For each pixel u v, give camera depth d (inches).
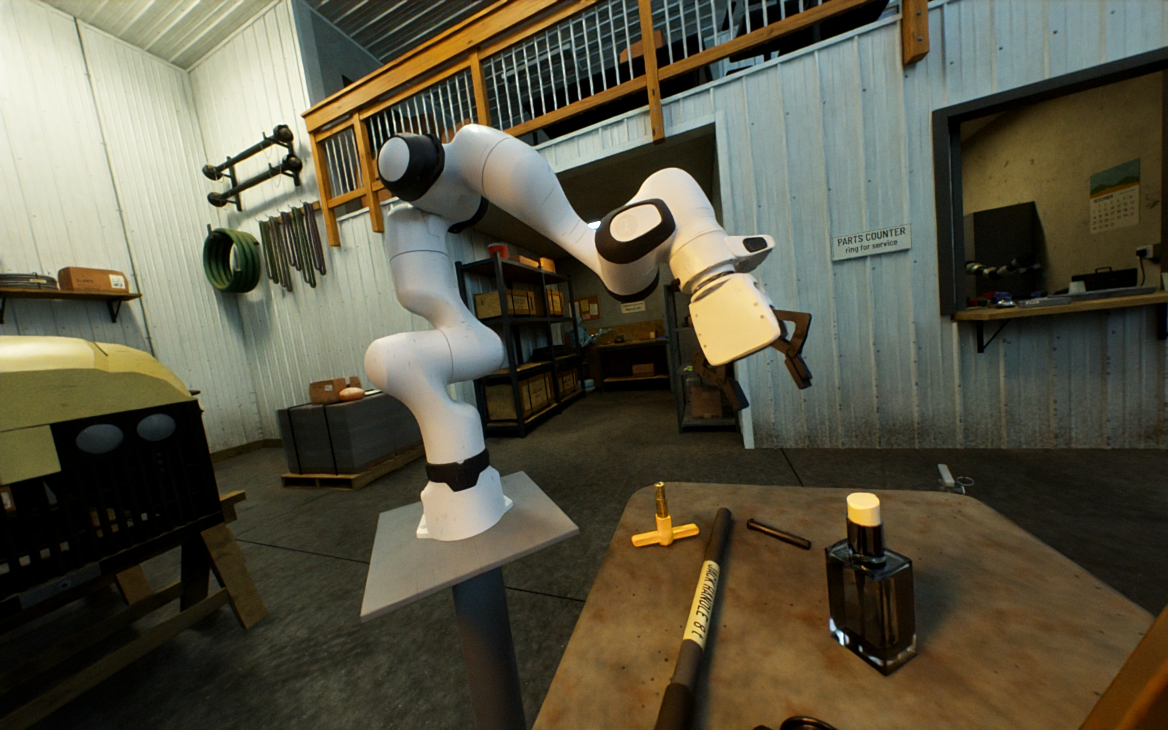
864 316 98.78
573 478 107.92
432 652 51.84
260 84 175.06
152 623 66.31
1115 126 95.36
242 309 204.29
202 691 50.31
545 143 124.95
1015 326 87.96
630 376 253.99
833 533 18.97
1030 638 12.15
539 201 22.26
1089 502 66.10
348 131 181.32
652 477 101.40
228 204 182.39
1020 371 88.55
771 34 95.37
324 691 47.85
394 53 201.43
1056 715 9.95
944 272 90.77
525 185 21.34
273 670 52.30
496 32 121.37
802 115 98.13
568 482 105.47
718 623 14.34
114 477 44.93
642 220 18.41
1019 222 122.10
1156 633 8.11
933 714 10.34
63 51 156.79
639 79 108.69
